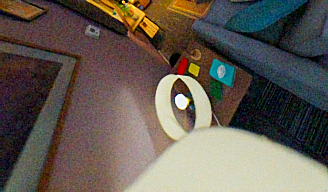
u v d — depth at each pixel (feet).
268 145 0.339
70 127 0.816
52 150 0.640
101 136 0.895
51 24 1.729
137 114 1.329
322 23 1.331
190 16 5.945
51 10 2.101
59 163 0.644
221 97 1.911
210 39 2.858
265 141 0.359
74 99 1.002
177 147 0.387
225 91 1.967
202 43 4.563
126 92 1.531
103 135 0.911
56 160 0.647
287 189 0.203
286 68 1.670
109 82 1.479
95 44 2.098
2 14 1.279
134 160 0.904
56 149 0.653
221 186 0.199
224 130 0.426
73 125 0.837
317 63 1.538
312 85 1.460
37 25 1.504
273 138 2.242
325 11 1.375
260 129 2.401
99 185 0.673
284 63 1.712
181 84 2.538
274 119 2.406
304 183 0.224
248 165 0.250
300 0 1.702
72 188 0.602
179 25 6.092
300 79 1.547
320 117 2.092
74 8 2.667
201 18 5.174
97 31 2.516
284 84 2.001
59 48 1.410
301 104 2.299
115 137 0.957
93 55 1.759
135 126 1.174
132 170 0.840
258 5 2.340
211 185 0.202
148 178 0.268
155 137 1.221
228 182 0.207
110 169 0.765
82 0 3.154
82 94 1.091
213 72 1.968
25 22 1.407
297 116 2.249
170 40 5.858
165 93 1.732
